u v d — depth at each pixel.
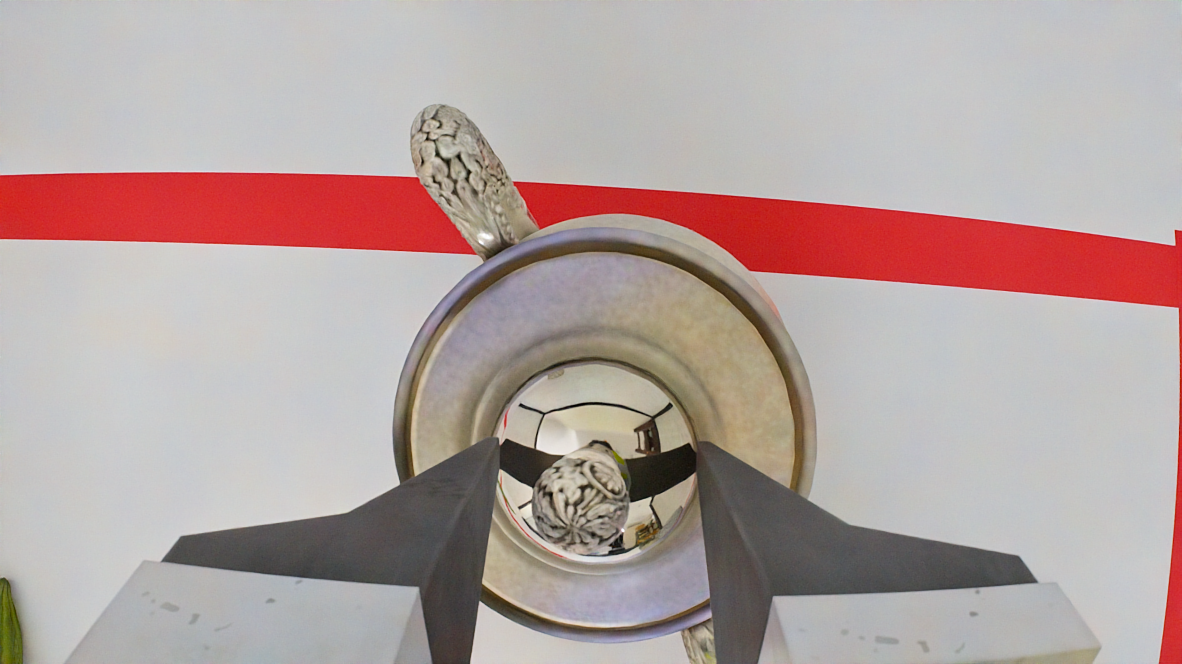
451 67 0.318
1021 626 0.066
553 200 0.315
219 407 0.304
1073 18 0.331
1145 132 0.328
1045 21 0.330
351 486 0.304
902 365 0.314
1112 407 0.316
